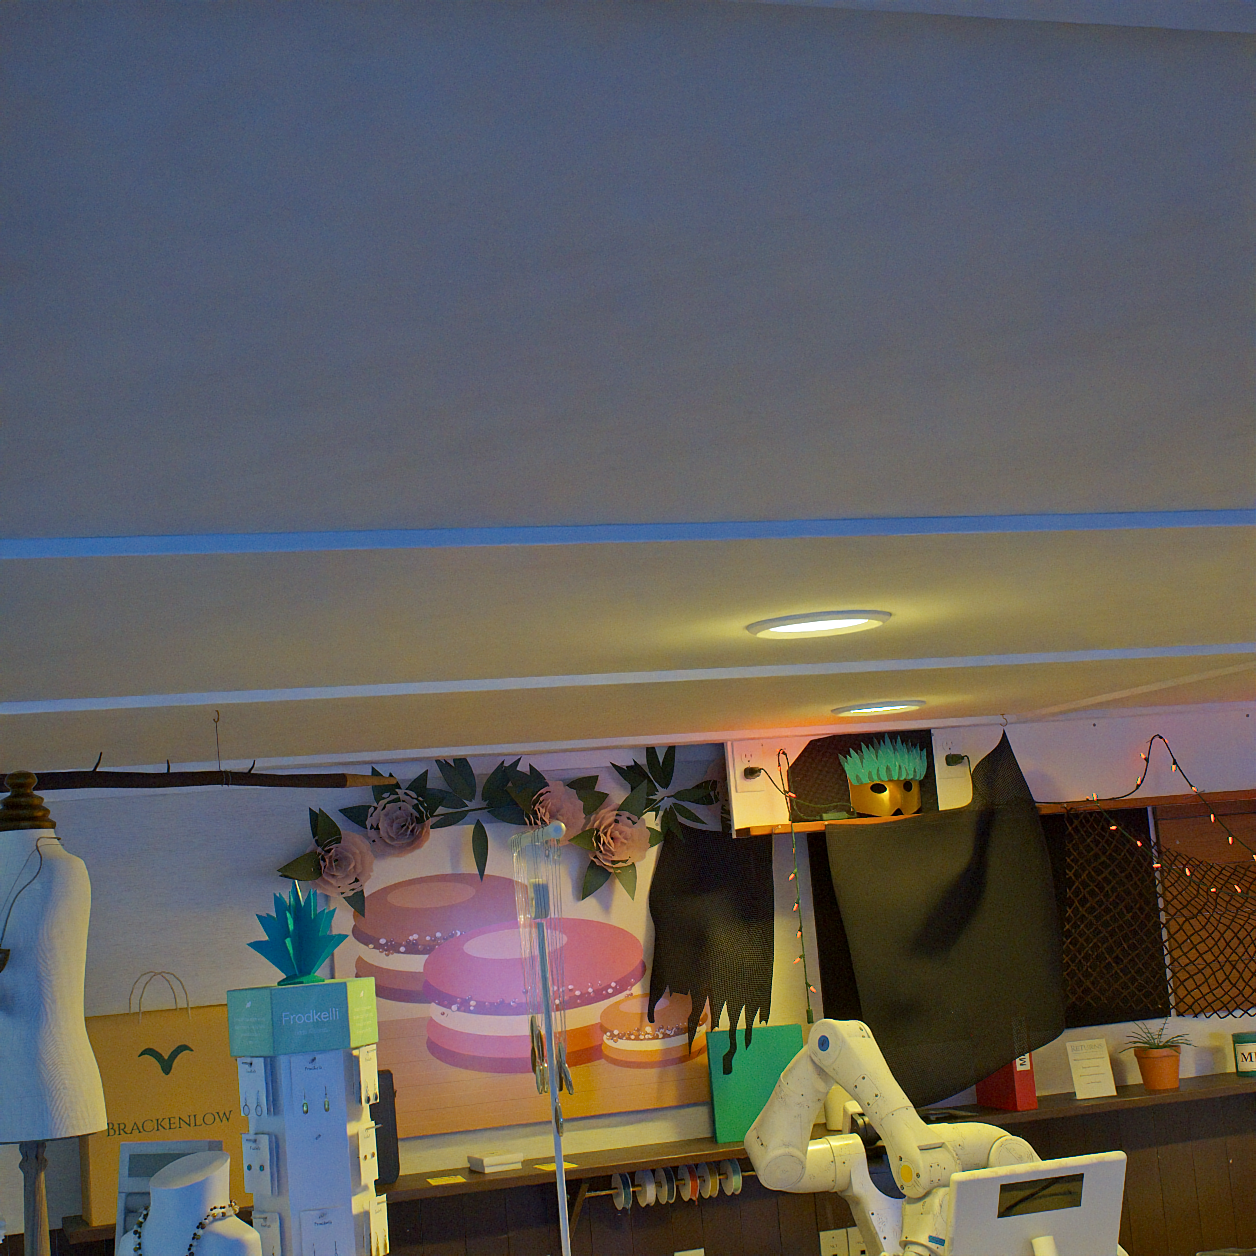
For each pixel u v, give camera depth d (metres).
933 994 4.618
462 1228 4.563
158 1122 4.202
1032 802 4.744
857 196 1.077
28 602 2.115
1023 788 4.740
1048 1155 5.024
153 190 0.983
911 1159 3.659
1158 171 1.078
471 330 1.265
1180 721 5.019
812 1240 4.808
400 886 4.604
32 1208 2.514
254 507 1.737
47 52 0.822
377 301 1.189
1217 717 5.053
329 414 1.443
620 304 1.236
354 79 0.874
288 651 2.655
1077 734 4.927
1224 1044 5.224
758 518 1.988
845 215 1.106
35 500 1.639
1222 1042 5.223
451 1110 4.567
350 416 1.453
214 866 4.517
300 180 0.987
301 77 0.867
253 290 1.150
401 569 2.106
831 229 1.128
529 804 4.659
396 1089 4.536
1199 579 2.703
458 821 4.637
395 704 3.419
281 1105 2.365
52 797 4.414
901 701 4.171
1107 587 2.706
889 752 4.700
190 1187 2.242
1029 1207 3.102
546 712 3.782
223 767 4.231
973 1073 4.603
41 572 1.858
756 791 4.650
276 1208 2.366
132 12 0.793
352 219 1.047
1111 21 0.837
